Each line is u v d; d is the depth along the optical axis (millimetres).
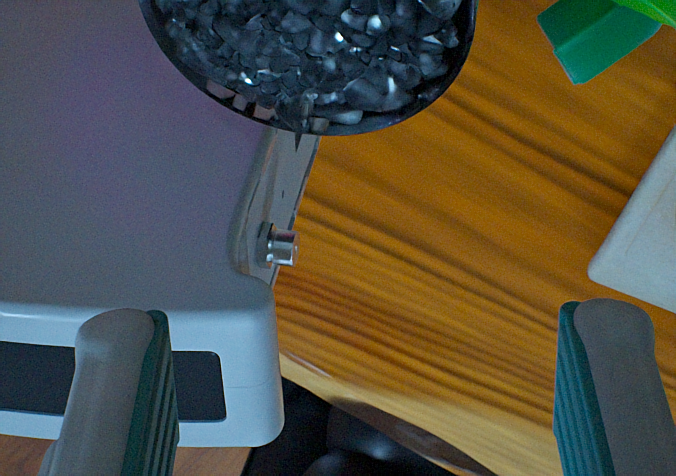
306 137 507
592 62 546
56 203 440
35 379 432
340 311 688
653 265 609
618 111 590
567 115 595
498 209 632
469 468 743
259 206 455
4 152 455
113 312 255
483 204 632
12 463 2139
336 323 693
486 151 614
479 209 634
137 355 246
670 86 578
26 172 449
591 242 634
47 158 453
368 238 656
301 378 726
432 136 614
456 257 654
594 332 246
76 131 460
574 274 647
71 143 457
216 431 439
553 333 671
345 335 697
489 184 625
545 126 601
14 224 435
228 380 425
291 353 711
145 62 480
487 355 688
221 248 426
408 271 664
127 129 460
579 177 614
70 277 421
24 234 432
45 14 498
